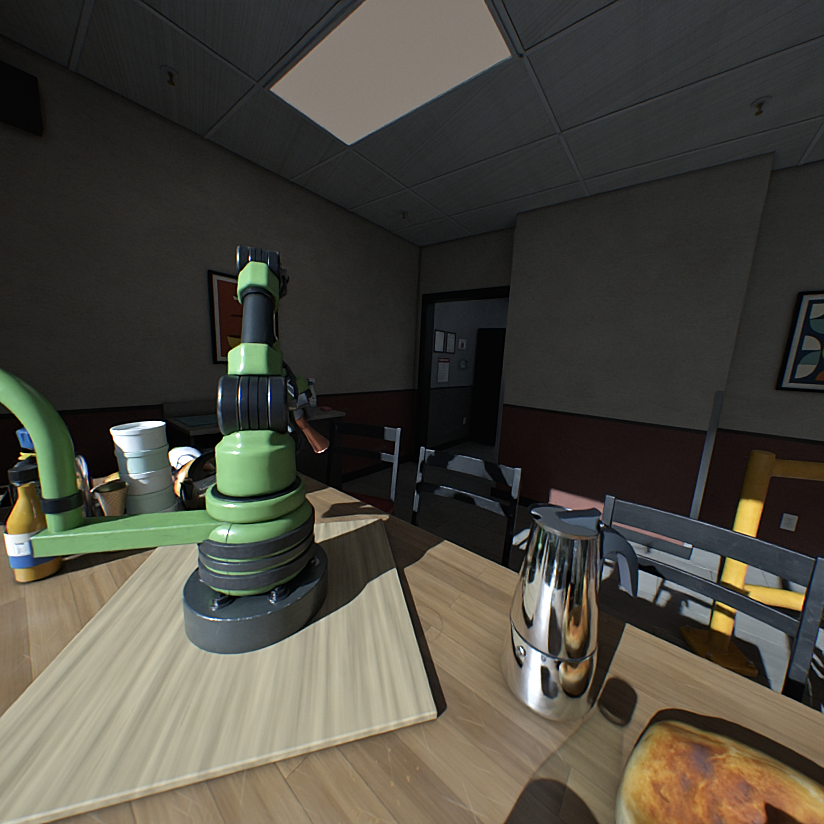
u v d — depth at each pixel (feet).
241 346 1.313
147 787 0.830
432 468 13.769
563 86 5.268
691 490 7.847
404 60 4.922
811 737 1.059
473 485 12.116
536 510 1.141
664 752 0.884
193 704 1.026
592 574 1.020
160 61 5.215
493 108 5.804
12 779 0.829
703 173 7.159
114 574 1.629
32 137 5.267
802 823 0.755
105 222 6.053
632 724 1.069
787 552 2.009
